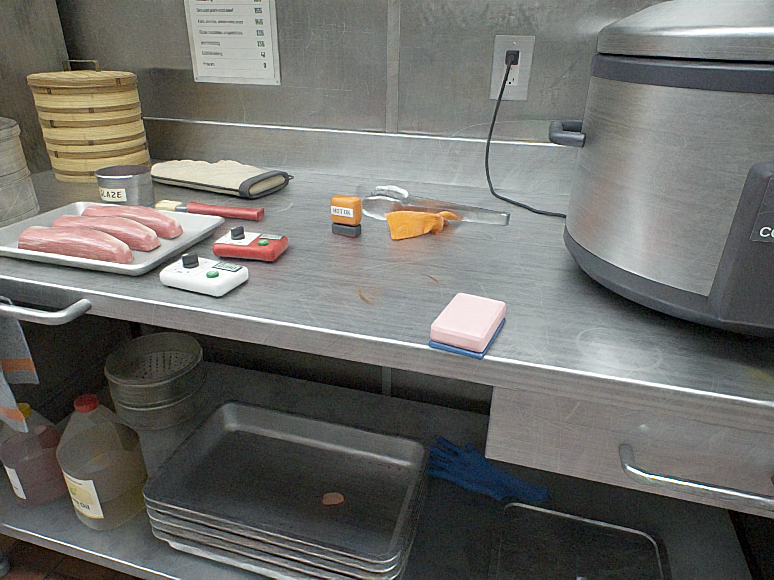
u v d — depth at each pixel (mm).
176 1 1303
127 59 1407
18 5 1262
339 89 1282
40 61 1336
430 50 1187
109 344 1699
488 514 1209
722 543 1148
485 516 1203
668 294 629
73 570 1330
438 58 1189
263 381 1655
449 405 1588
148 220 911
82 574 1321
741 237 533
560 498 1253
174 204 1041
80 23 1402
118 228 860
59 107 1167
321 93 1298
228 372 1696
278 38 1271
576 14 1080
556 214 1054
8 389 768
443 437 1437
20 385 1408
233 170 1215
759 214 512
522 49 1128
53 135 1203
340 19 1213
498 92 1177
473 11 1130
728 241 564
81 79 1149
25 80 1305
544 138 1197
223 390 1611
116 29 1380
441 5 1143
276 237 859
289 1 1228
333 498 1100
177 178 1191
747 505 560
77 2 1379
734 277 545
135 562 1088
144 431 1442
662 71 570
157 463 1336
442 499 1246
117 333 1727
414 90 1233
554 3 1083
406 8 1165
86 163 1223
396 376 1599
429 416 1515
